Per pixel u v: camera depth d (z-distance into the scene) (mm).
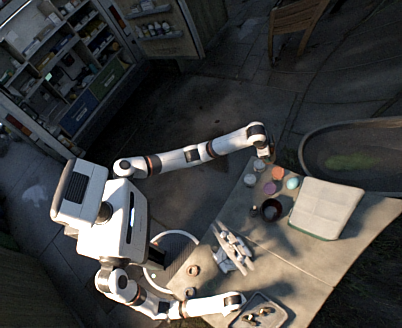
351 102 1326
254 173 969
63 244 2619
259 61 2086
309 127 1427
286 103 1664
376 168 734
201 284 884
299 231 698
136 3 1780
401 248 934
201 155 821
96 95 2642
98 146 3168
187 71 2813
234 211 955
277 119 1677
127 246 666
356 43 1526
